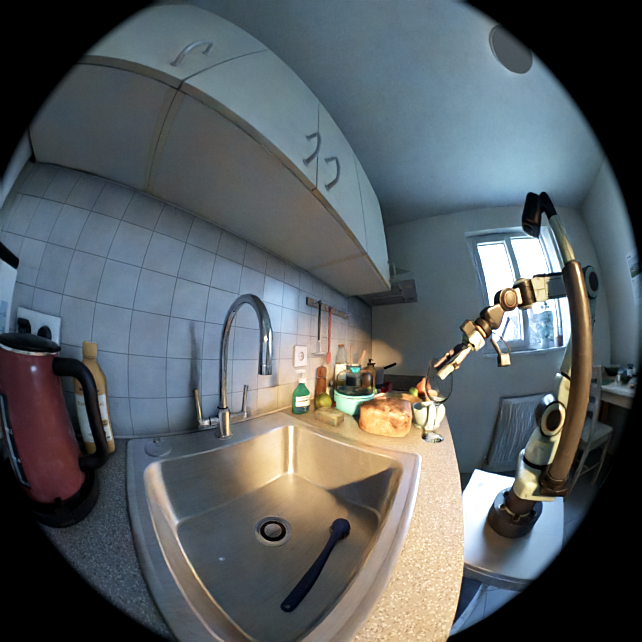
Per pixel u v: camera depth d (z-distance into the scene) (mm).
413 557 60
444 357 299
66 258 106
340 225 467
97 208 153
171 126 134
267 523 230
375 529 205
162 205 303
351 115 618
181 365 353
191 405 358
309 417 560
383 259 876
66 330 116
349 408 563
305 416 567
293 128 276
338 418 505
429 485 182
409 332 1408
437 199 1111
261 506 283
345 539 190
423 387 690
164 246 323
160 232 310
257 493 328
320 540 192
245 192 341
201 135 176
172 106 98
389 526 122
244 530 196
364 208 669
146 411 259
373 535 188
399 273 985
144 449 193
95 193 135
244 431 409
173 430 303
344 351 1096
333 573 106
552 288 105
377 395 750
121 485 85
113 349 217
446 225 1240
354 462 348
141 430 235
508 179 526
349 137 776
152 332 300
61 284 102
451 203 1091
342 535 194
